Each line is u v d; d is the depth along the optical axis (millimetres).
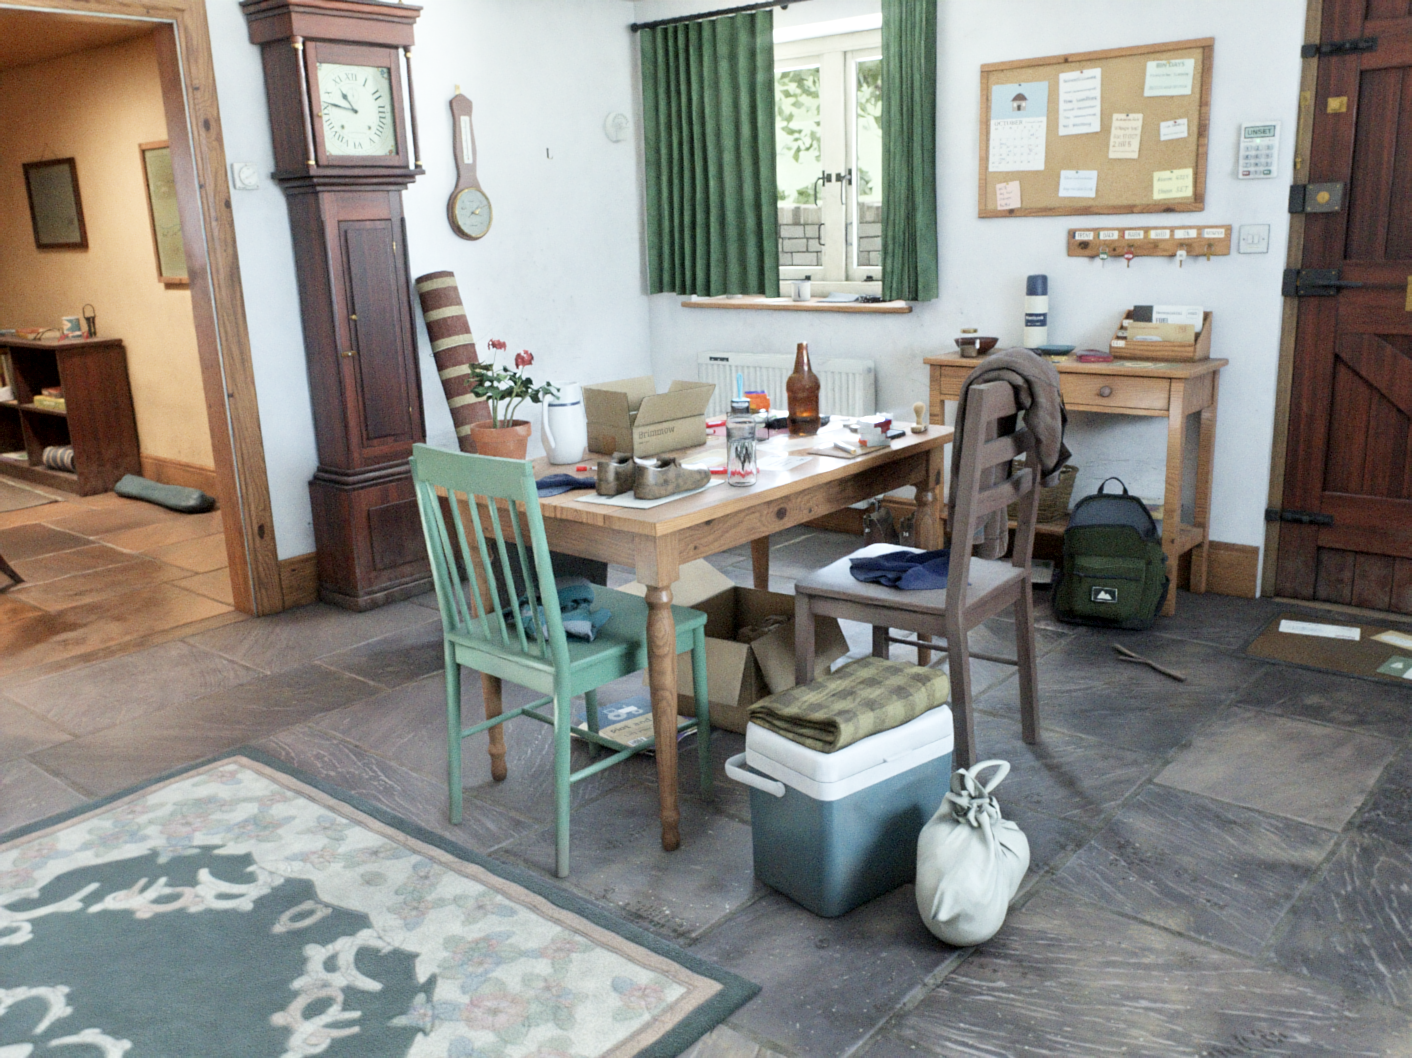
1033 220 4358
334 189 4100
